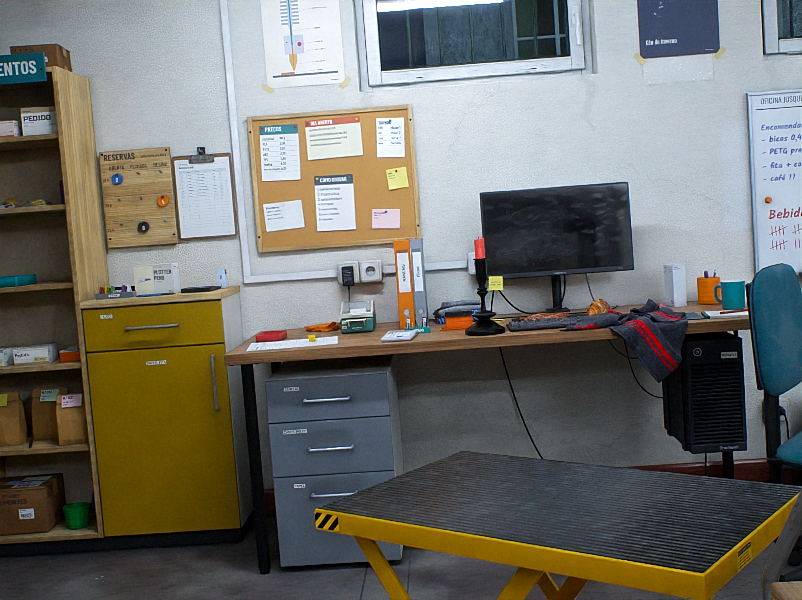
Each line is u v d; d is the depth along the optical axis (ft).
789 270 9.708
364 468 10.699
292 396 10.662
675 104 12.384
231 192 12.606
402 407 12.809
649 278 12.569
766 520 5.017
